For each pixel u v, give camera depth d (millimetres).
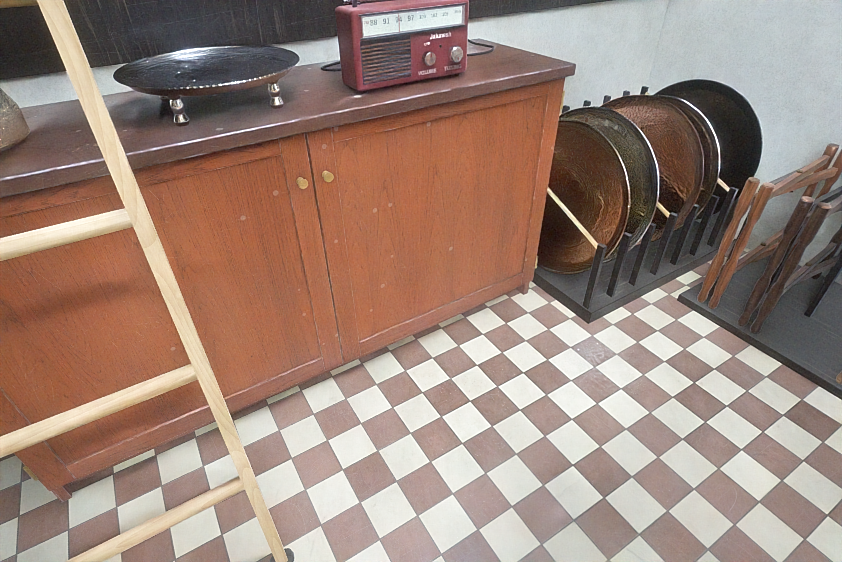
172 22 1084
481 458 1222
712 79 1865
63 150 826
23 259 833
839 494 1131
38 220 815
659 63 2023
